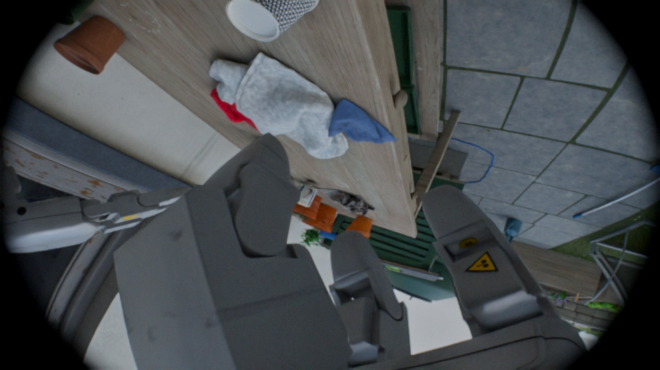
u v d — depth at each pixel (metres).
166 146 0.715
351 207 0.972
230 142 0.897
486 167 1.980
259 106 0.422
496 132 1.549
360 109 0.395
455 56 1.157
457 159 1.899
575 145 1.353
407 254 1.655
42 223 0.179
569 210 2.061
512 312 0.081
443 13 0.978
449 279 2.777
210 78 0.489
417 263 1.610
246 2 0.207
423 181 1.361
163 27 0.374
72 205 0.197
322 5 0.245
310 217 1.276
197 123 0.770
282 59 0.354
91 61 0.396
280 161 0.072
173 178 0.717
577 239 2.559
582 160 1.437
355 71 0.323
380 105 0.372
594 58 0.858
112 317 0.718
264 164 0.064
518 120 1.375
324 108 0.390
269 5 0.201
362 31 0.260
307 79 0.378
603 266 2.012
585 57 0.876
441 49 1.151
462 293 0.087
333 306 0.051
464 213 0.115
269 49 0.343
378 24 0.363
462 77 1.259
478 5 0.885
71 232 0.195
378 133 0.425
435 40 0.868
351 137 0.480
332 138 0.481
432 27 0.823
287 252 0.053
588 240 2.465
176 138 0.732
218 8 0.297
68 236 0.196
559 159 1.526
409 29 0.814
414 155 2.007
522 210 2.447
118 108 0.581
